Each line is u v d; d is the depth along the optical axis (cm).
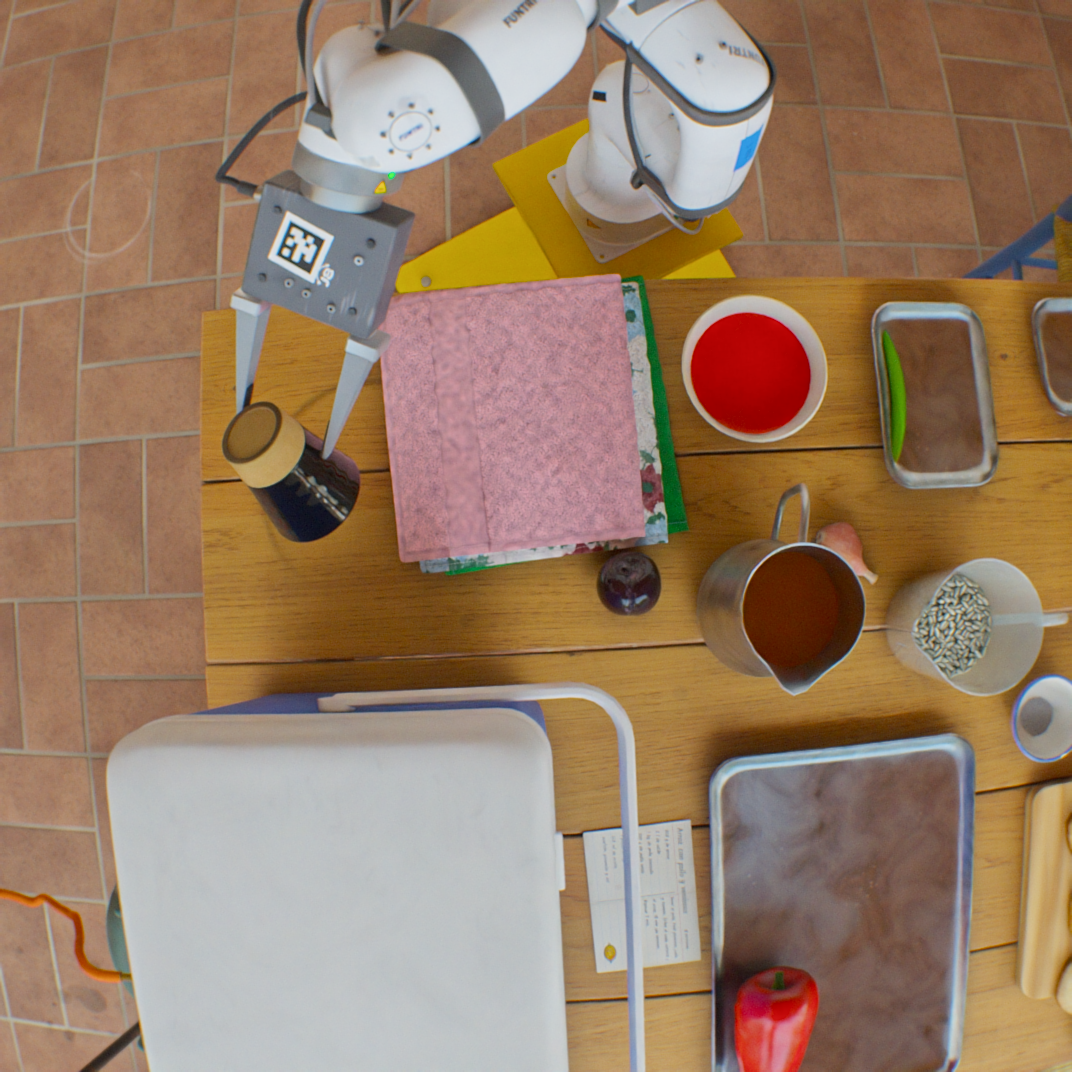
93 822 169.8
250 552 98.0
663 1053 94.1
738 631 79.8
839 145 178.3
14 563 173.3
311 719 67.4
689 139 72.5
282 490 75.3
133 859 61.5
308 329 99.7
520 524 94.8
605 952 94.9
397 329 96.6
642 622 97.3
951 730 96.4
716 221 114.3
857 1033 93.6
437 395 95.7
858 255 176.6
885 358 98.5
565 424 95.7
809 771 95.8
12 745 170.8
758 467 98.4
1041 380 99.0
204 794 61.8
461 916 61.2
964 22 180.6
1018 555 97.6
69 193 178.6
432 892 61.4
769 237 177.0
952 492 98.1
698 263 175.3
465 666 97.2
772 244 177.0
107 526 173.7
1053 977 92.1
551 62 57.1
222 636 97.4
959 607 92.3
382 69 54.8
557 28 55.9
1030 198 177.8
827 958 94.3
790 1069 88.2
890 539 97.8
